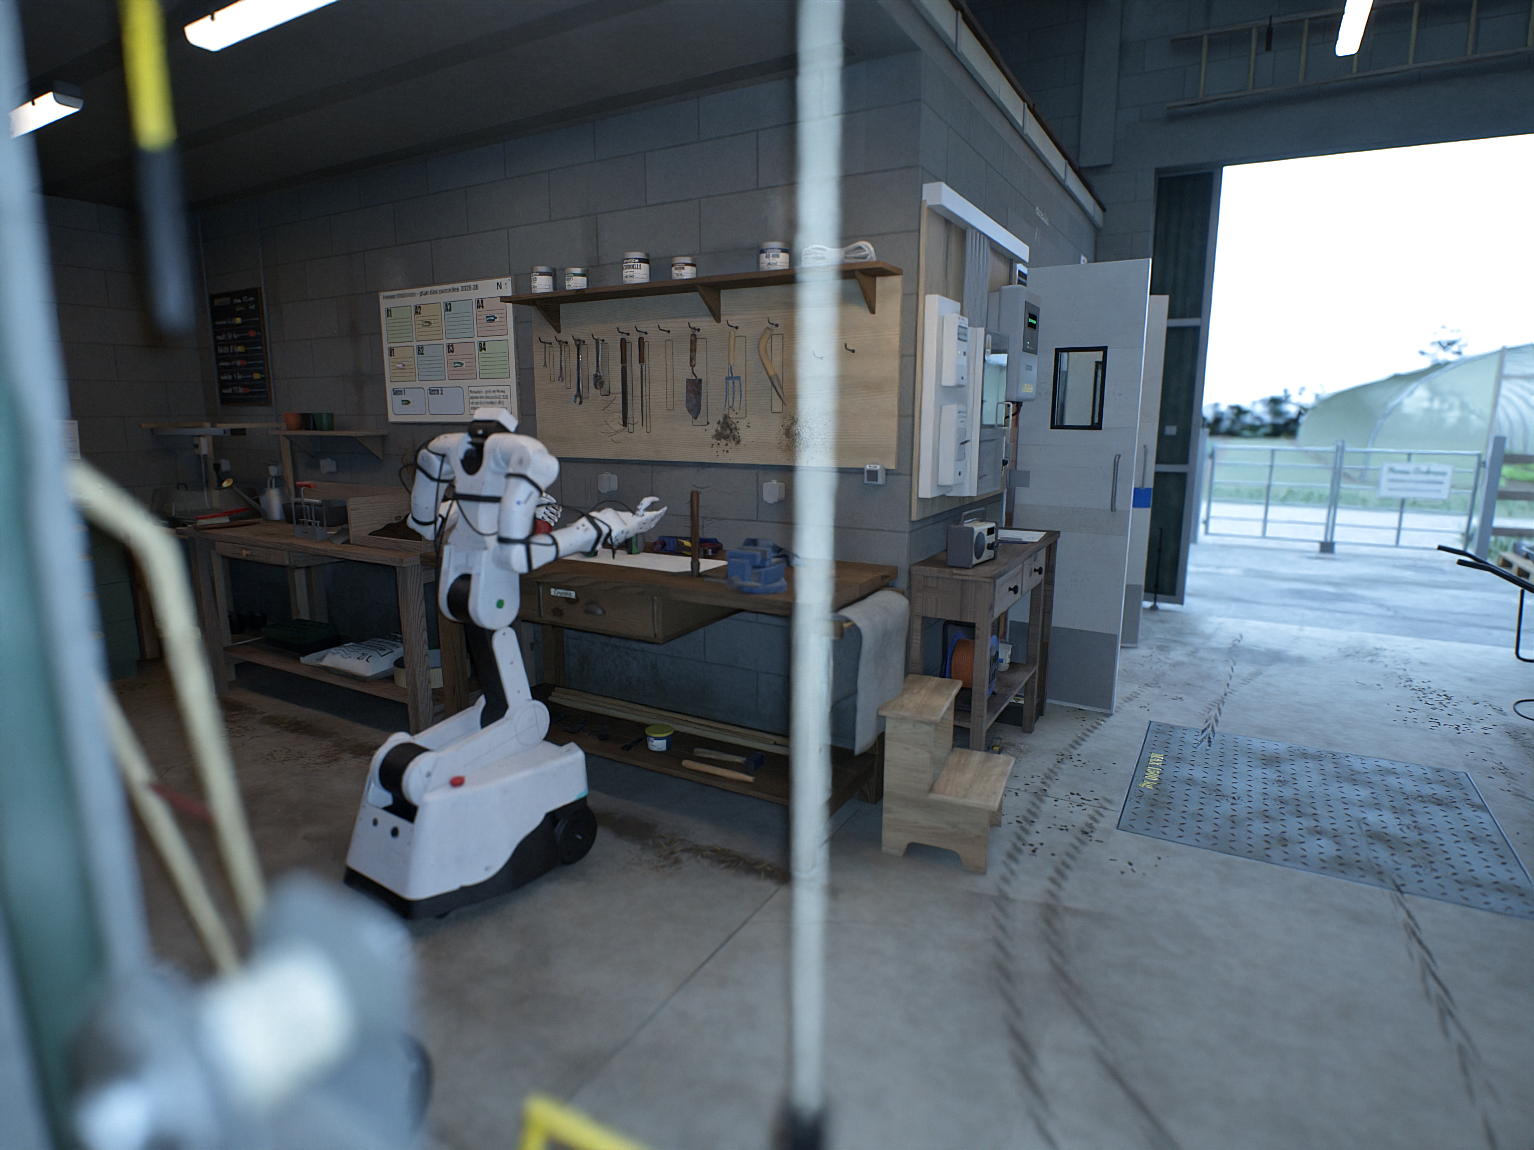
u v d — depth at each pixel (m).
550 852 2.507
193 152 3.615
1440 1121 1.656
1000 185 3.512
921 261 2.760
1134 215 5.536
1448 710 3.991
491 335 3.730
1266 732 3.733
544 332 3.563
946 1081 1.784
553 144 3.406
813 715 0.649
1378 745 3.576
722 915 2.386
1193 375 5.756
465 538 2.481
